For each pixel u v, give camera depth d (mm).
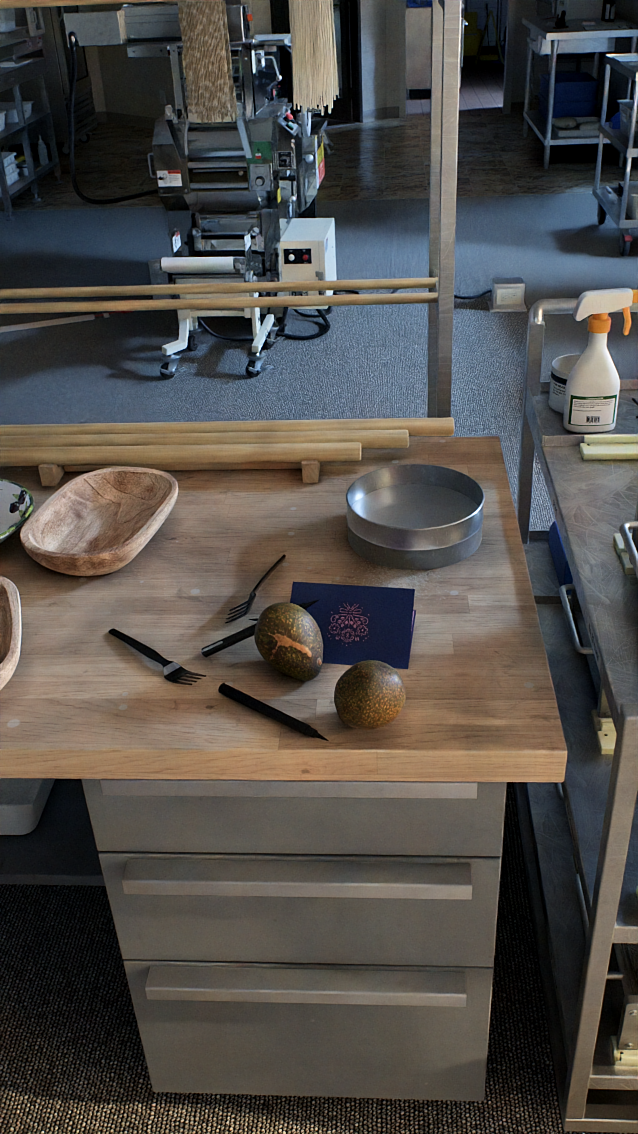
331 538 1447
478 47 13234
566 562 1726
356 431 1626
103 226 6490
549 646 1647
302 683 1170
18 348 4581
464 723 1099
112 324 4813
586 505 1425
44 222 6654
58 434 1693
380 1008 1383
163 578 1375
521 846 1985
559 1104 1549
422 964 1329
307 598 1233
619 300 1520
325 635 1212
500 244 5722
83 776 1112
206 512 1528
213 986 1331
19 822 1763
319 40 1825
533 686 1147
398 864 1227
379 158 8029
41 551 1349
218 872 1228
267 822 1205
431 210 2053
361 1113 1551
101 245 6083
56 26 8137
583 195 6653
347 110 9541
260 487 1590
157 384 4137
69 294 2108
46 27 8145
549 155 7370
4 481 1545
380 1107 1557
